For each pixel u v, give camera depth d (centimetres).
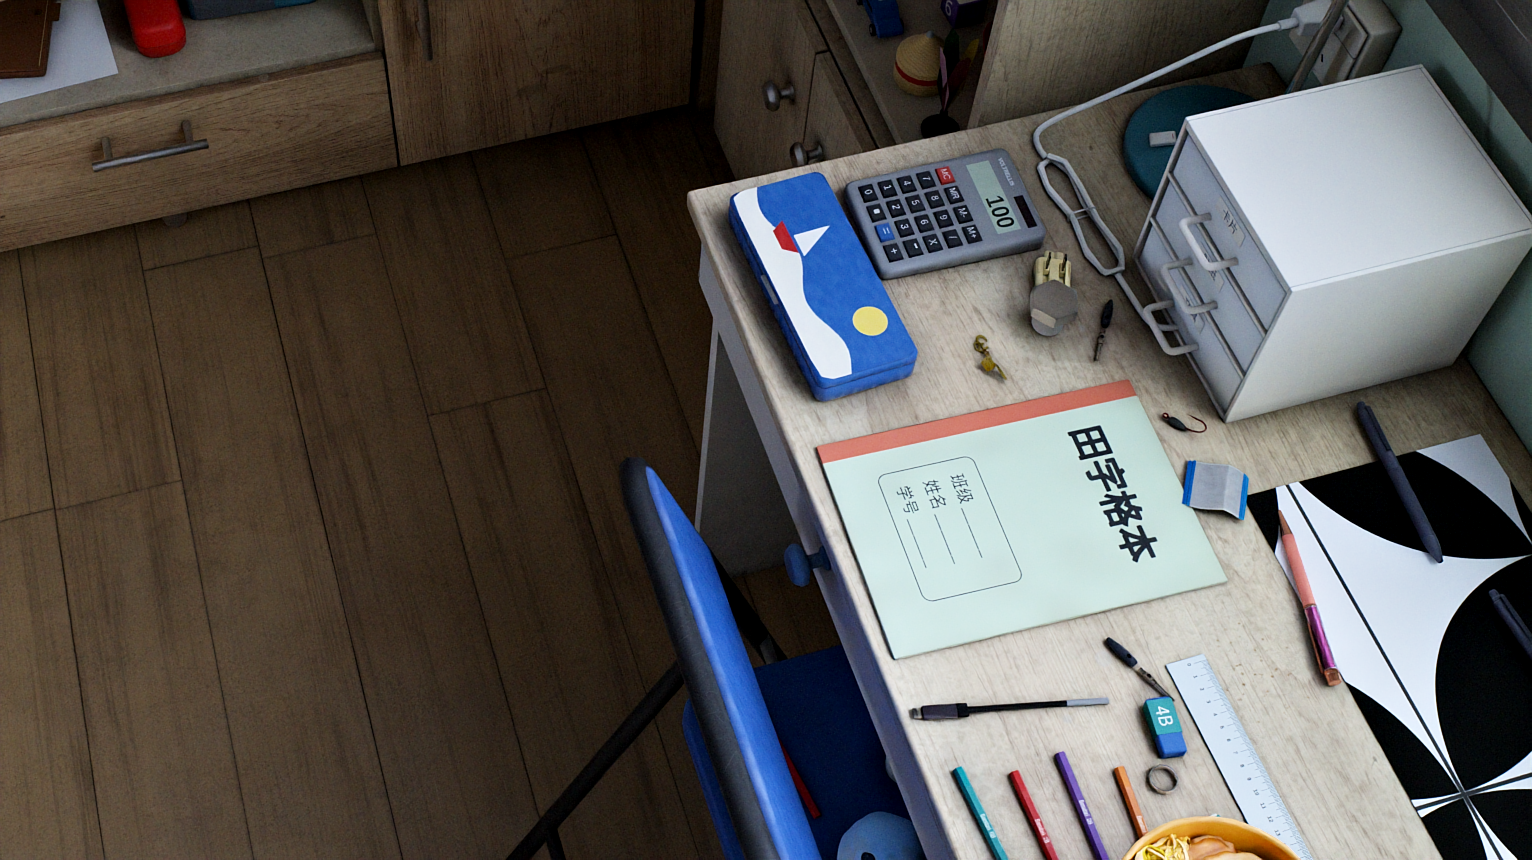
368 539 223.4
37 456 229.8
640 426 232.5
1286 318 136.5
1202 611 138.7
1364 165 140.1
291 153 236.4
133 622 217.2
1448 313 143.3
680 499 226.7
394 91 232.6
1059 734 133.2
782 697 165.8
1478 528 142.6
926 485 144.3
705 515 205.9
